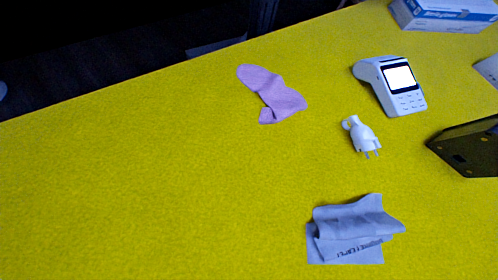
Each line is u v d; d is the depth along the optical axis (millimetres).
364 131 324
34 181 276
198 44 1509
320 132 361
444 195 334
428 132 388
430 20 500
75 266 241
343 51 465
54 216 261
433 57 492
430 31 537
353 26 512
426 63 479
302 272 263
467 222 318
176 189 292
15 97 1162
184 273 249
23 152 291
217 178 305
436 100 429
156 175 297
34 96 1178
